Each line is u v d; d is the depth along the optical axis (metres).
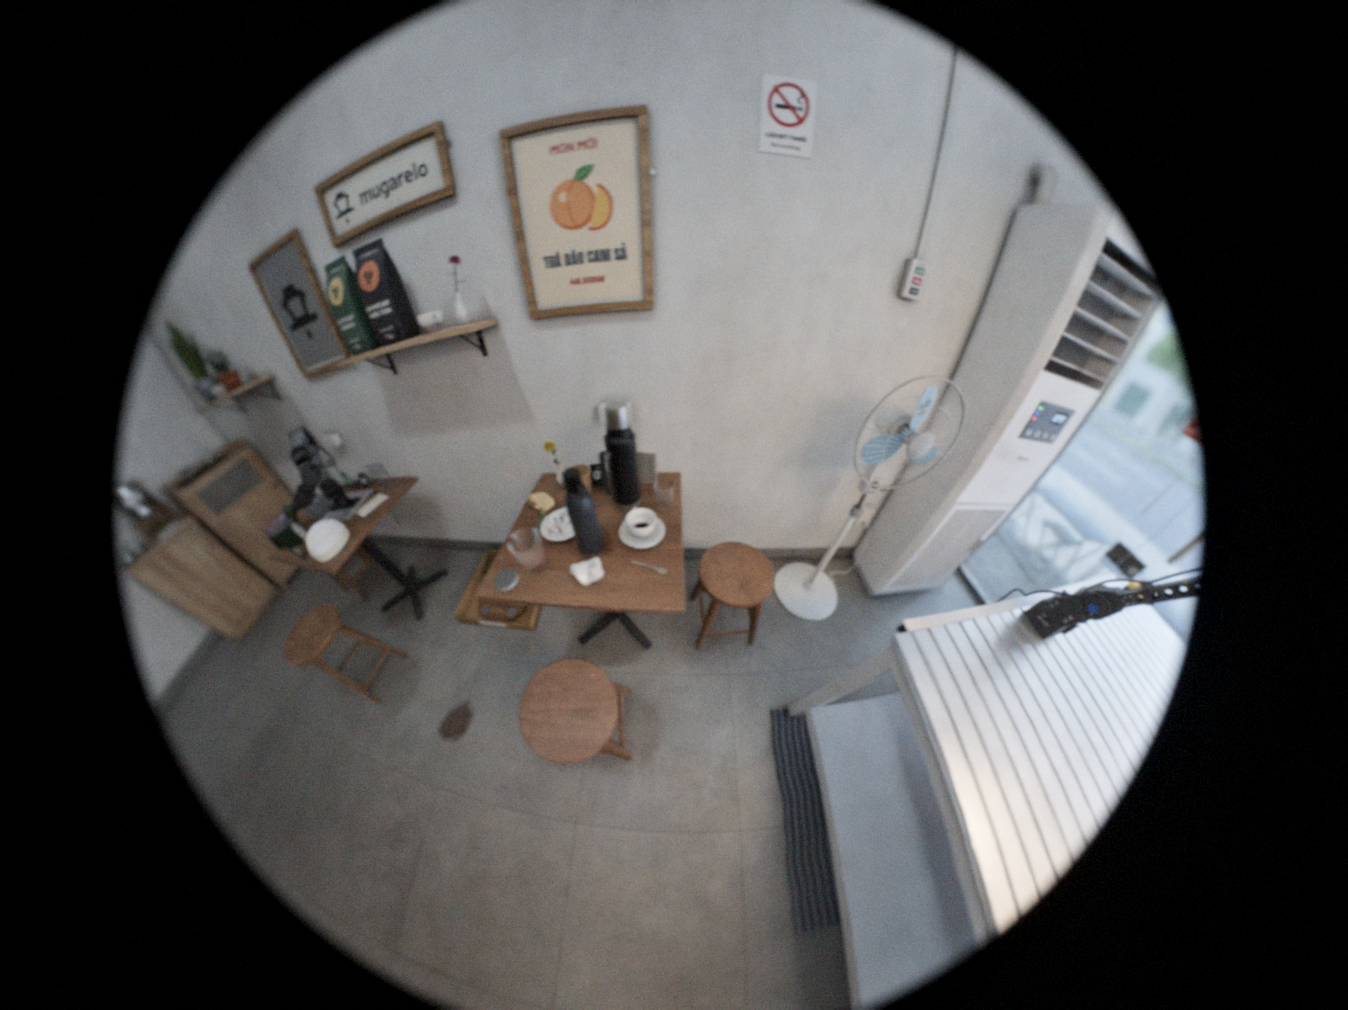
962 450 0.795
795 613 1.320
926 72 0.247
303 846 0.437
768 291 0.727
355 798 0.633
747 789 0.794
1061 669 0.348
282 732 0.722
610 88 0.381
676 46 0.309
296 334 0.719
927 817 0.493
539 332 0.835
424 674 1.083
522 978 0.331
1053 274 0.366
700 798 0.783
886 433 0.768
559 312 0.775
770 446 1.104
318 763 0.683
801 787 0.771
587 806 0.762
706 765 0.869
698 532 1.472
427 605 1.373
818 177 0.496
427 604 1.377
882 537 1.273
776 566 1.566
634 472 0.872
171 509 0.684
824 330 0.786
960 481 0.814
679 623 1.333
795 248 0.635
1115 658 0.309
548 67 0.334
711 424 1.054
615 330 0.834
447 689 1.046
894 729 0.715
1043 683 0.341
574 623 1.337
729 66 0.336
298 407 0.964
